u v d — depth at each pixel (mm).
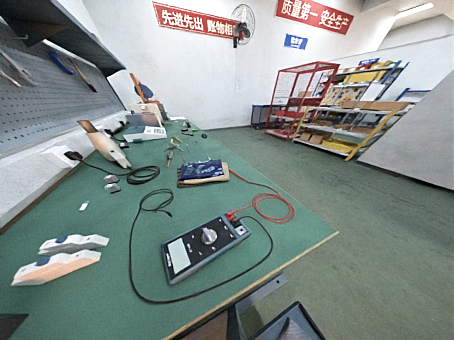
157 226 293
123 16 1863
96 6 1728
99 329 163
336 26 3099
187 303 183
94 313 175
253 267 219
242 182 441
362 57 3006
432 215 1083
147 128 974
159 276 211
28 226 295
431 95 1194
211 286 200
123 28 1936
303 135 2616
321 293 659
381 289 671
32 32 509
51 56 622
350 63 3216
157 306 181
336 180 1542
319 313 599
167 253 217
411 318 583
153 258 235
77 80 809
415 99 2583
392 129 1478
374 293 658
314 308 613
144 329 163
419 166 1402
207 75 2780
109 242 261
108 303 184
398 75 2638
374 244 875
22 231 284
